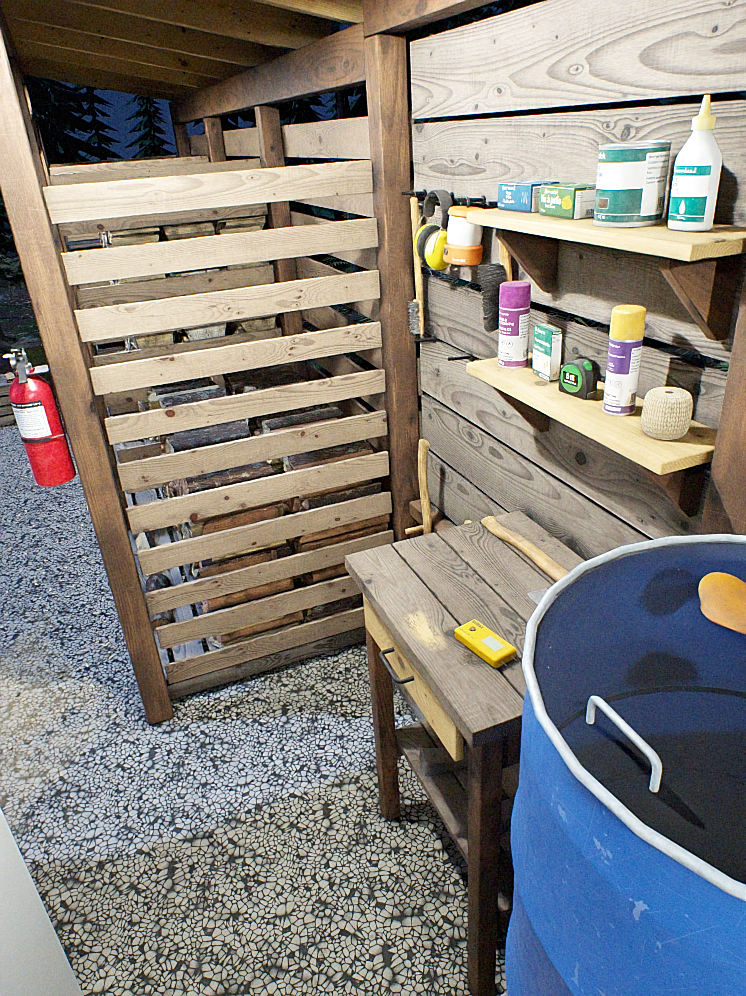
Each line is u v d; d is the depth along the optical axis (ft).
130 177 9.582
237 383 10.321
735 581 2.792
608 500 4.953
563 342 5.025
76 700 8.488
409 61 15.416
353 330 7.137
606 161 3.597
